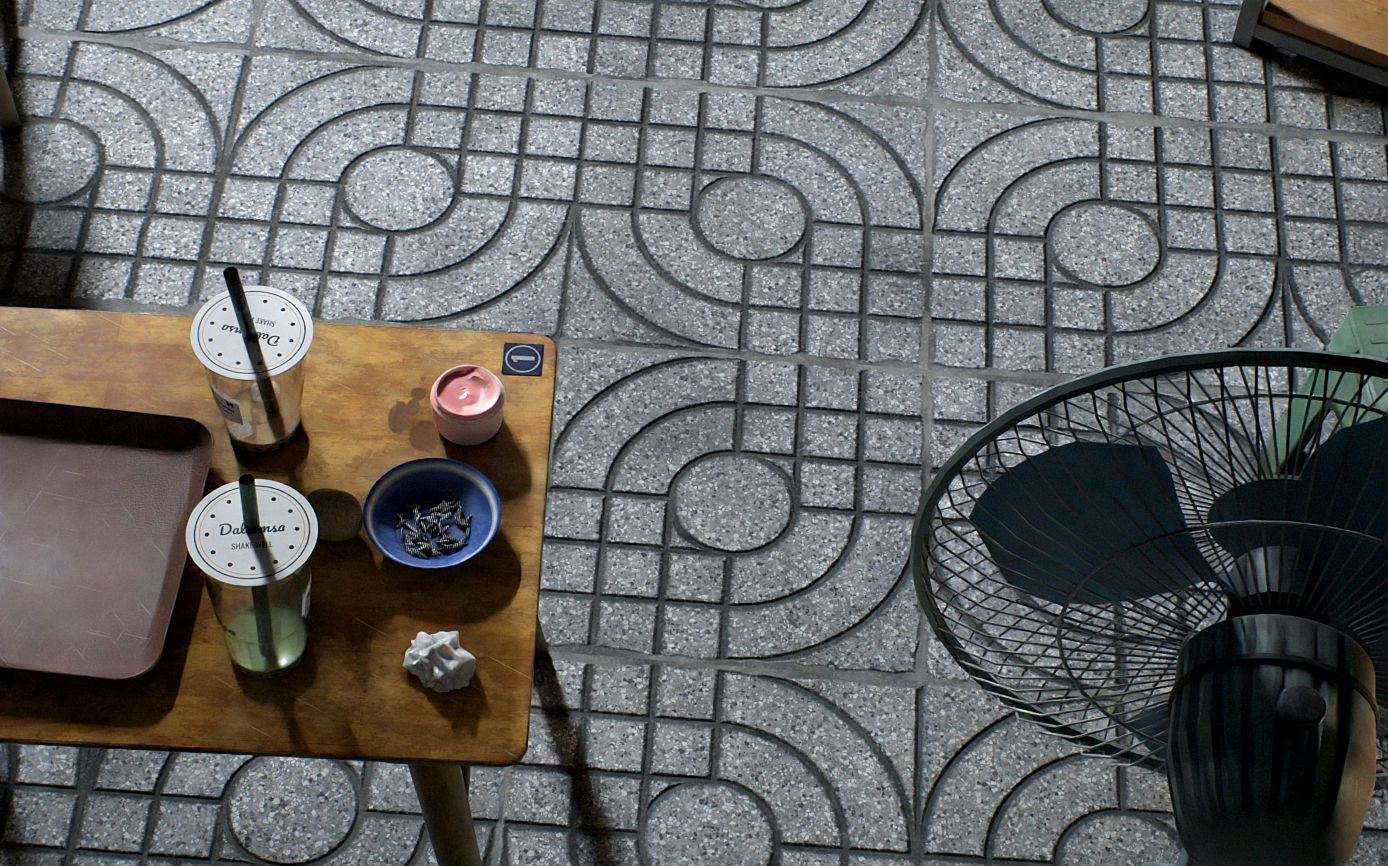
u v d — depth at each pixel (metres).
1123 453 1.581
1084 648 2.889
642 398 3.056
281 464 2.363
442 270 3.150
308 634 2.264
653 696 2.830
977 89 3.357
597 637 2.869
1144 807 2.781
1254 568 1.658
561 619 2.880
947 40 3.404
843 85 3.351
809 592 2.914
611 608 2.891
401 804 2.743
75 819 2.717
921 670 2.864
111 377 2.410
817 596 2.912
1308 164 3.310
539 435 2.394
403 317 3.107
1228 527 1.717
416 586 2.296
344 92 3.306
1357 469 1.591
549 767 2.776
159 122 3.264
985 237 3.218
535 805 2.750
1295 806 1.536
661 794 2.764
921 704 2.840
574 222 3.202
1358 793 1.560
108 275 3.123
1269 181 3.291
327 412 2.398
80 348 2.427
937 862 2.733
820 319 3.134
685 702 2.828
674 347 3.100
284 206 3.196
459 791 2.334
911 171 3.273
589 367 3.078
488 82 3.326
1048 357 3.117
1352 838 1.556
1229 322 3.159
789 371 3.088
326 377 2.420
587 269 3.161
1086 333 3.140
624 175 3.248
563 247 3.179
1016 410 1.583
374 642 2.262
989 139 3.310
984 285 3.175
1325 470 1.601
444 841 2.365
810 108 3.326
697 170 3.258
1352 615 1.600
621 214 3.213
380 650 2.258
